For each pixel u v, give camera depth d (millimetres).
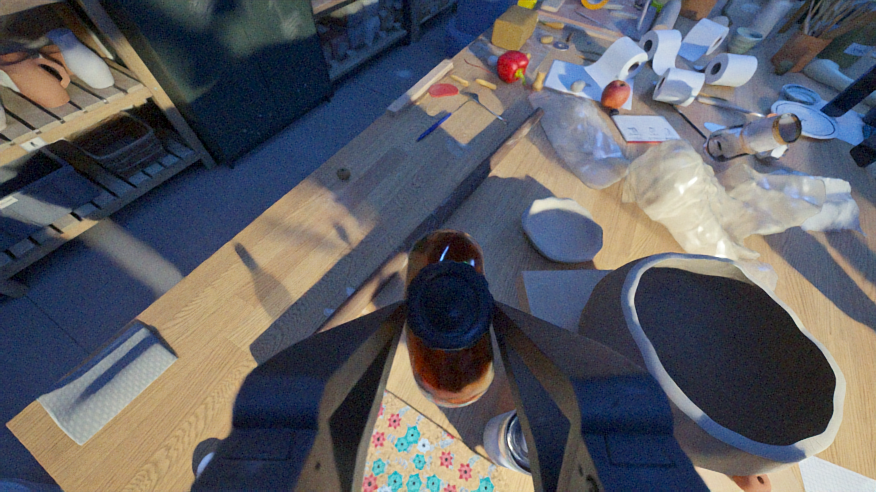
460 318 103
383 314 117
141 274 1317
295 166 1733
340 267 517
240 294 479
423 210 598
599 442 62
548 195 643
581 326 311
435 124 735
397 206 599
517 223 595
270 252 524
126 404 385
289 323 460
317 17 1754
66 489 342
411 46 2605
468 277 107
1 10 907
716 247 542
